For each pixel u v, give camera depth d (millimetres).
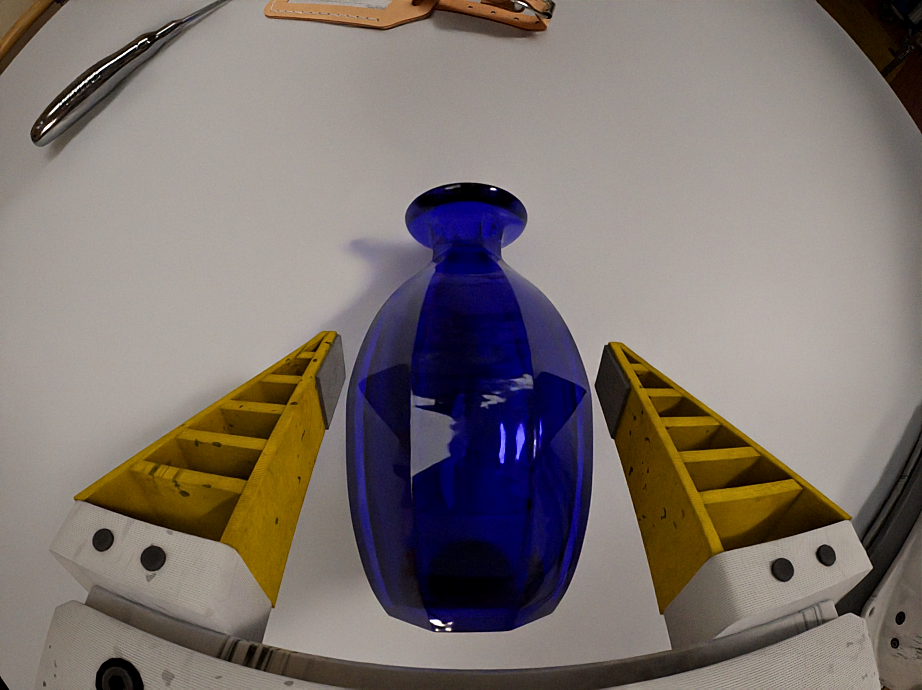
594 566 157
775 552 51
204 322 169
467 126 179
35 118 191
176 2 199
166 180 178
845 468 159
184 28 193
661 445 76
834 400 163
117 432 163
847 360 166
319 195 176
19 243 177
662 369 166
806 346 167
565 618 154
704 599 51
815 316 169
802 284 171
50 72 198
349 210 175
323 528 159
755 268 171
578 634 153
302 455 85
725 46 189
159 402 165
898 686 84
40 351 168
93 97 173
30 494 158
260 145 179
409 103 181
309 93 183
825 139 182
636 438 88
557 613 154
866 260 173
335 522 159
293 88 183
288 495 76
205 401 165
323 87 183
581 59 185
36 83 198
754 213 175
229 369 167
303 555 158
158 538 51
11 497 157
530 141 178
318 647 152
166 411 165
